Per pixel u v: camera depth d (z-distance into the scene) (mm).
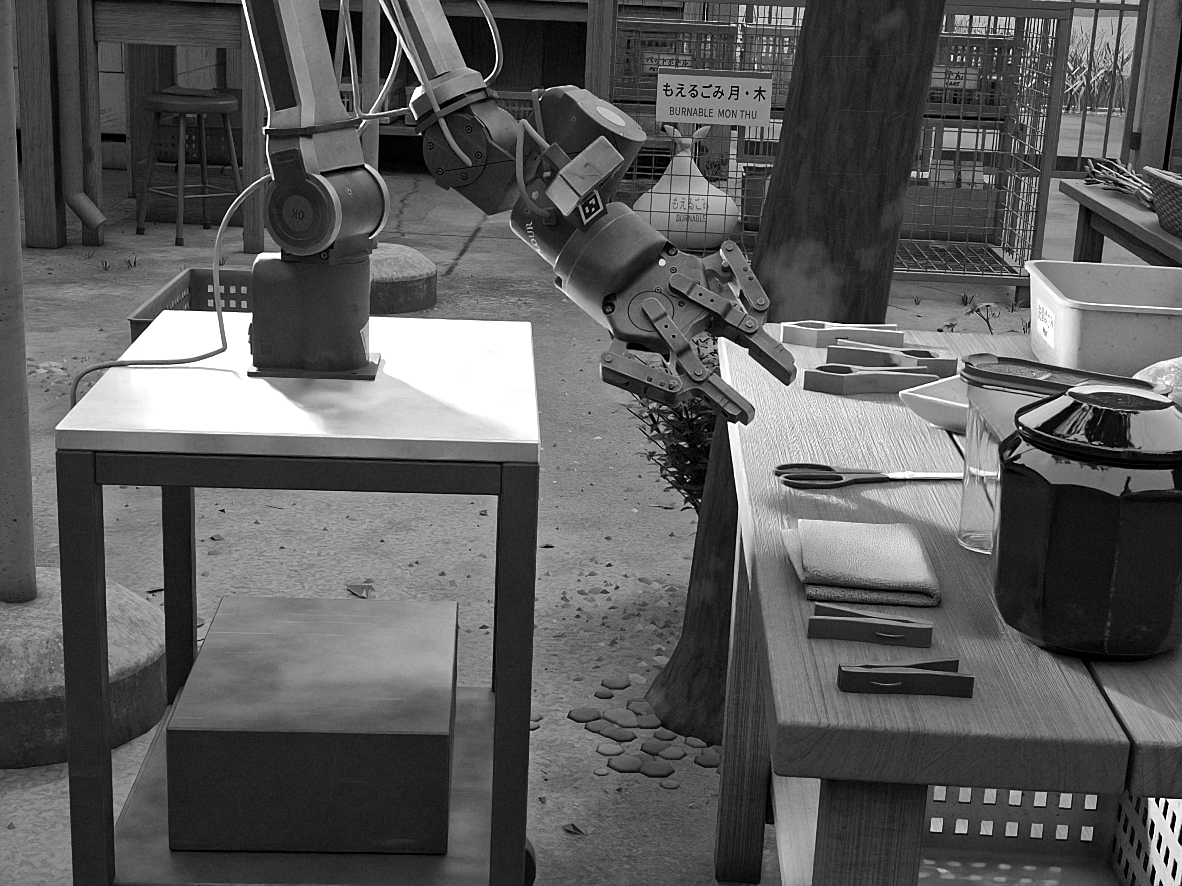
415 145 7264
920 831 826
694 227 4900
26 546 2000
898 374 1401
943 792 1688
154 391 1262
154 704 2018
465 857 1326
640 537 2758
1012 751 791
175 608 1583
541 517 2833
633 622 2407
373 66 4293
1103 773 793
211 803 1305
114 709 1956
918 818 824
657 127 6795
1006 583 887
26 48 4835
